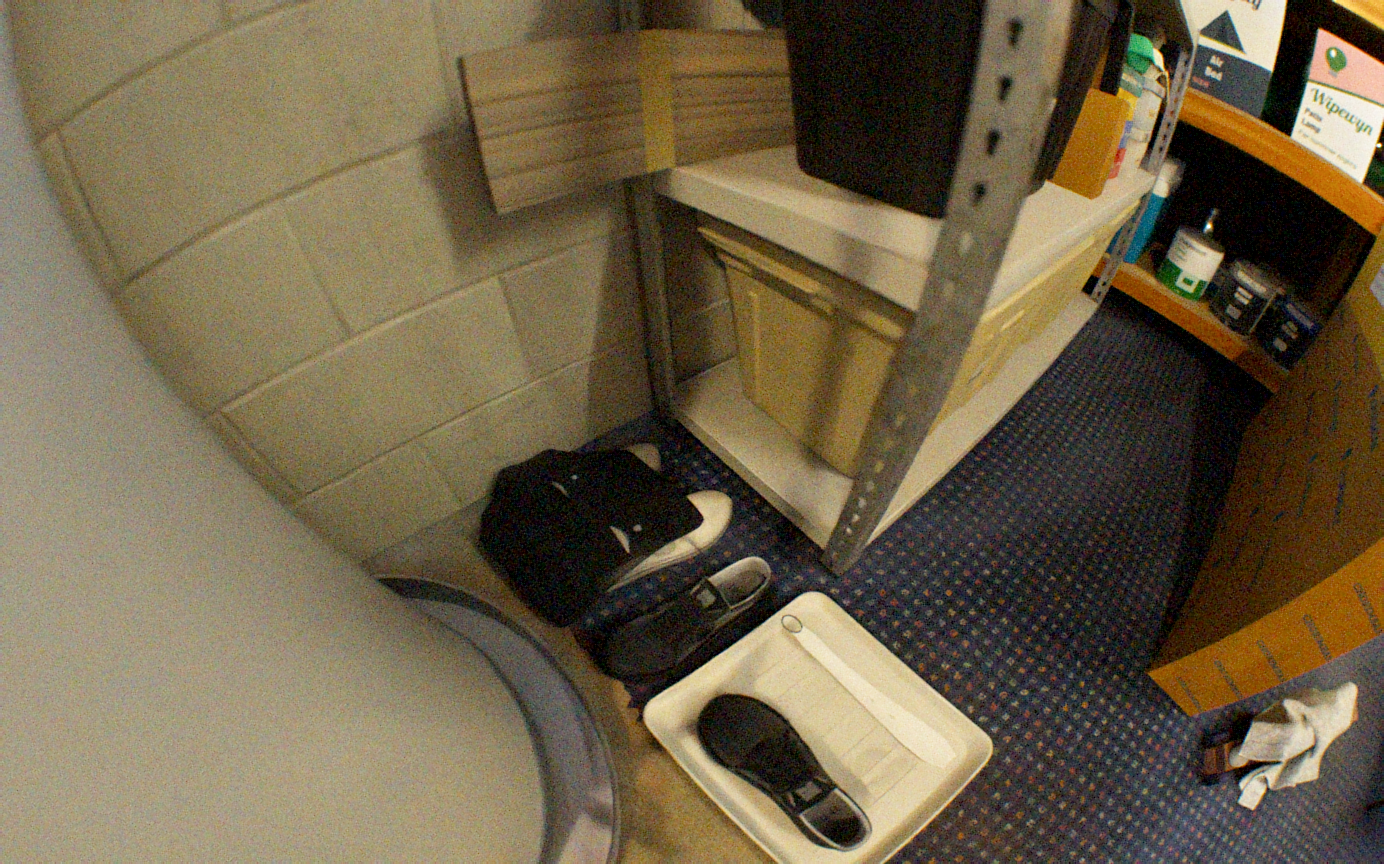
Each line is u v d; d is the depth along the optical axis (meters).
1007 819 0.387
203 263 0.311
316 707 0.154
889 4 0.276
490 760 0.302
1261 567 0.394
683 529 0.681
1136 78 0.484
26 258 0.052
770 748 0.453
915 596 0.649
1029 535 0.708
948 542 0.712
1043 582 0.643
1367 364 0.320
